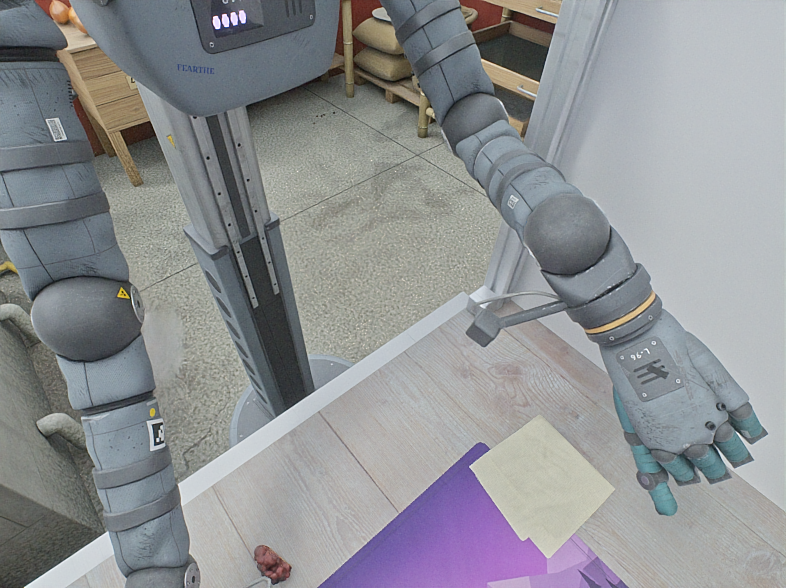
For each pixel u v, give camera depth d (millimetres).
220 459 583
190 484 560
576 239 309
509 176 384
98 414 361
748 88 381
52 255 323
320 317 1712
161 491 378
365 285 1830
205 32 358
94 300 341
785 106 367
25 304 1710
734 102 394
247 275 783
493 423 625
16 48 277
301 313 1723
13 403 1147
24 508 917
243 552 509
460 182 2337
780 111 371
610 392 663
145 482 367
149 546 362
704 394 300
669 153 459
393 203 2200
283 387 1105
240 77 401
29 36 274
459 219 2132
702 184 449
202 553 507
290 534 523
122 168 2338
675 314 544
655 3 403
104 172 2310
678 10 392
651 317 310
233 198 676
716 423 295
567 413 638
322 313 1726
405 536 523
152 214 2092
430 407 639
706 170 439
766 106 377
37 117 292
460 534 526
